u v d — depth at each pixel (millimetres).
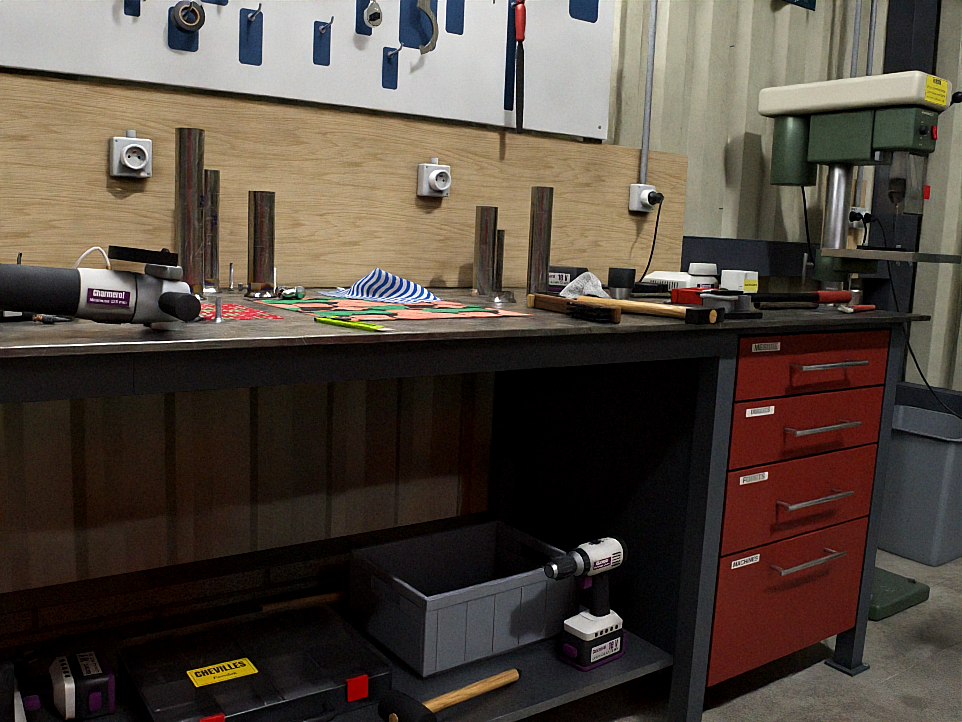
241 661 1523
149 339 1009
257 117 1820
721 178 2909
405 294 1738
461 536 2001
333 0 1857
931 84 2311
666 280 2395
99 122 1644
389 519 2302
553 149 2279
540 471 2197
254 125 1819
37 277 981
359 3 1892
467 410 2444
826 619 2001
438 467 2368
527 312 1575
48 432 1788
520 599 1744
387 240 2038
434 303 1661
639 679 2045
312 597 1908
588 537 2055
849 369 1903
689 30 2731
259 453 2108
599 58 2299
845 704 1954
